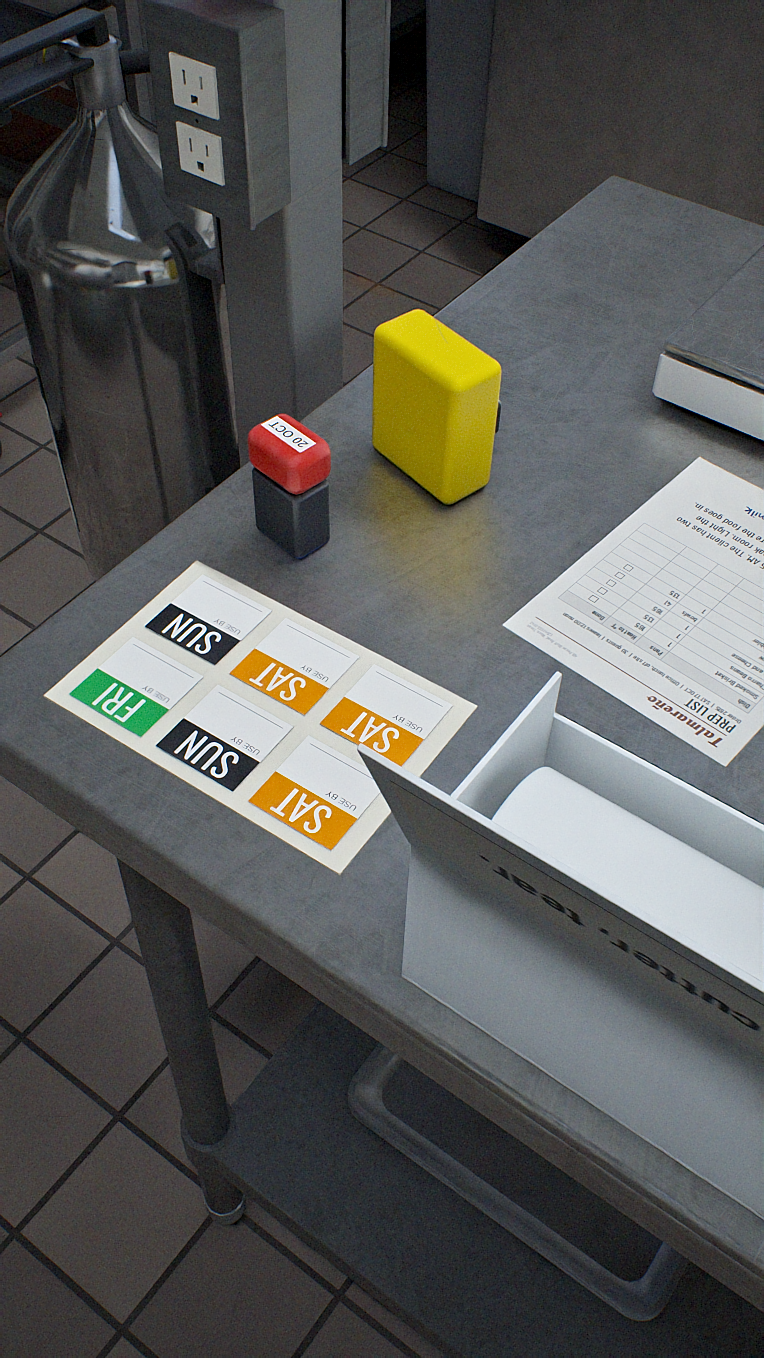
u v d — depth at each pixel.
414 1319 1.065
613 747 0.554
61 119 2.193
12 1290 1.299
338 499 0.785
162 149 0.746
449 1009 0.558
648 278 0.961
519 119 2.296
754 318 0.834
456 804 0.376
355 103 0.771
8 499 2.117
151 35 0.695
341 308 0.874
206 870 0.604
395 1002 0.560
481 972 0.516
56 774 0.641
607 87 2.154
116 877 1.630
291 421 0.712
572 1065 0.518
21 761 0.650
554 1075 0.535
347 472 0.803
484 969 0.513
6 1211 1.351
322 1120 1.170
